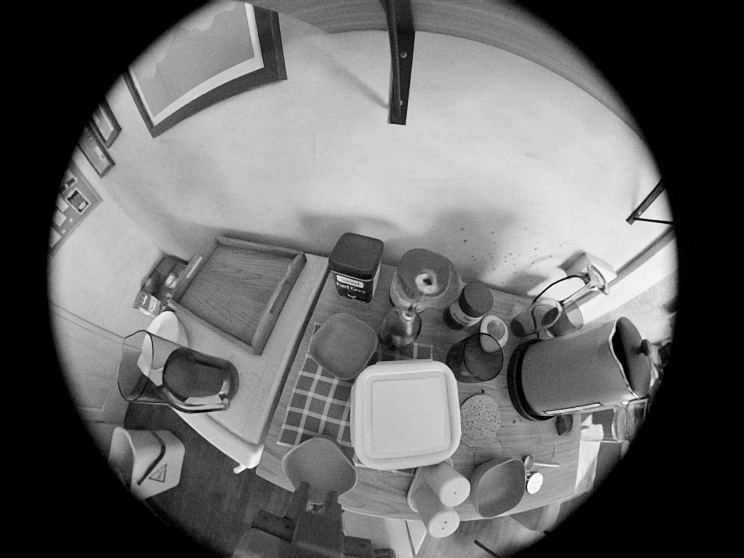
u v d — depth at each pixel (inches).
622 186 3.84
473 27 2.12
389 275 15.89
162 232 28.25
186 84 5.18
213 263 17.46
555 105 3.59
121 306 28.01
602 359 4.05
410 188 10.58
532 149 5.84
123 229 26.12
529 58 2.53
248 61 4.81
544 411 7.01
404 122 7.20
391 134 8.04
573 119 3.53
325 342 12.19
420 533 13.10
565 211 7.32
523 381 9.01
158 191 15.93
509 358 11.34
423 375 9.23
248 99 6.98
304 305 15.13
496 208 9.56
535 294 14.59
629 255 6.04
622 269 7.21
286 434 8.82
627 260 6.41
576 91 2.50
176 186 14.60
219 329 12.27
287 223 16.46
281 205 14.58
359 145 9.00
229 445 8.40
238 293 15.30
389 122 7.50
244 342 12.74
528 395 8.26
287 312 14.74
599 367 4.12
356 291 12.87
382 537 13.14
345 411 9.95
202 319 12.62
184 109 6.50
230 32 3.16
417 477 6.96
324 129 8.49
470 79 4.55
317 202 13.49
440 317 13.64
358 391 8.66
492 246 12.11
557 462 5.60
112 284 24.84
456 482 4.92
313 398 10.36
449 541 14.32
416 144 8.14
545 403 6.91
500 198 8.91
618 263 7.16
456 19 1.97
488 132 6.26
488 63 3.64
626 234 5.35
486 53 3.32
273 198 14.04
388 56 4.68
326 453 8.14
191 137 9.16
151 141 9.01
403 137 8.01
